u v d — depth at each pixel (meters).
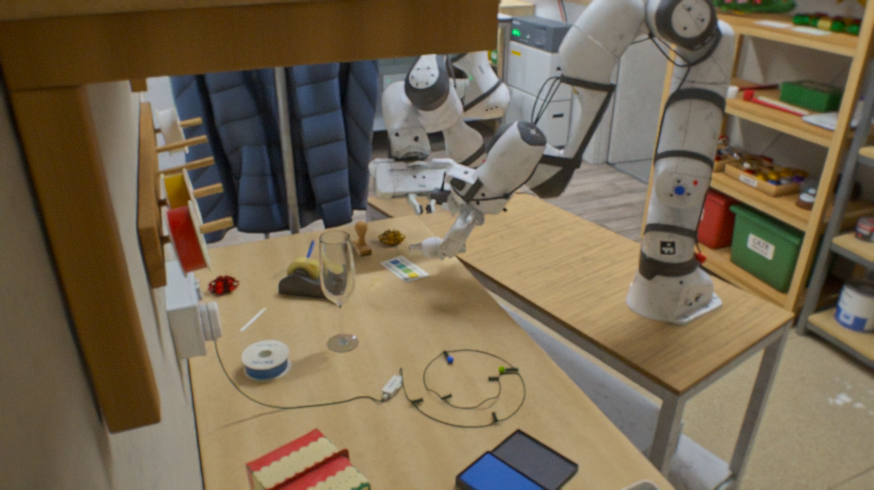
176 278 0.906
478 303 1.286
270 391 1.041
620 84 4.019
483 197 1.233
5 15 0.189
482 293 1.321
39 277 0.222
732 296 1.512
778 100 2.620
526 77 4.444
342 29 0.246
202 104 1.464
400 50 0.258
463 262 1.682
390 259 1.449
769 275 2.613
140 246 0.639
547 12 4.444
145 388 0.278
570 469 0.888
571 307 1.469
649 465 0.898
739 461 1.635
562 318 1.428
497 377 1.066
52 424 0.203
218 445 0.930
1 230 0.187
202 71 0.233
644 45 3.952
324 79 1.543
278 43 0.239
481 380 1.069
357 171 1.695
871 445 1.939
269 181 1.609
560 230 1.837
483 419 0.985
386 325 1.215
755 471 1.855
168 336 0.796
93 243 0.243
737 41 2.938
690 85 1.207
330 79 1.546
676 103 1.240
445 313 1.253
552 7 4.377
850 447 1.934
